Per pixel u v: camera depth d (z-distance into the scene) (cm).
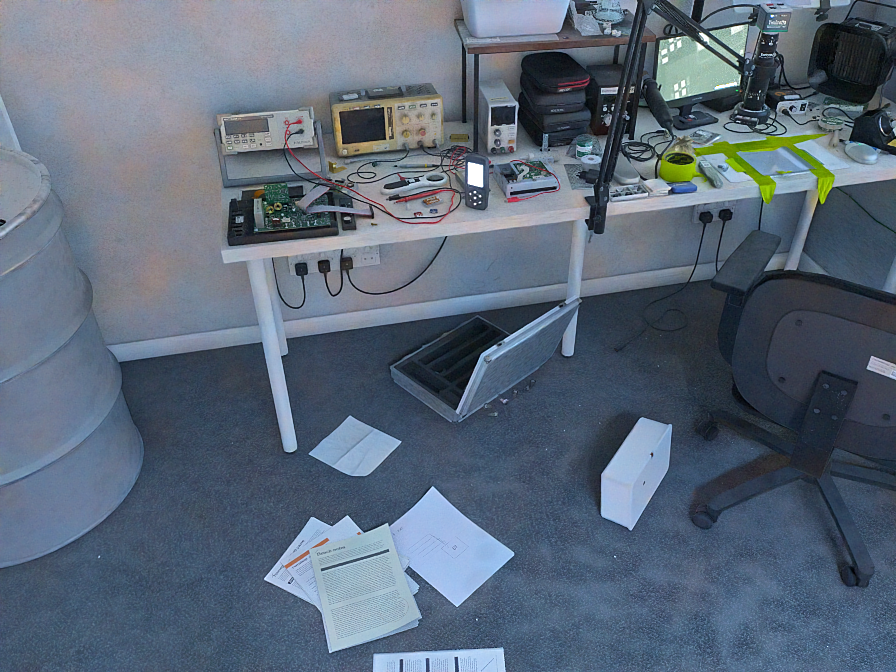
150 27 211.8
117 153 229.4
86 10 206.4
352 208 196.9
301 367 266.0
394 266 271.9
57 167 228.3
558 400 251.4
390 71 232.0
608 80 225.1
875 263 269.5
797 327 159.3
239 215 197.0
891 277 245.7
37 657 185.6
